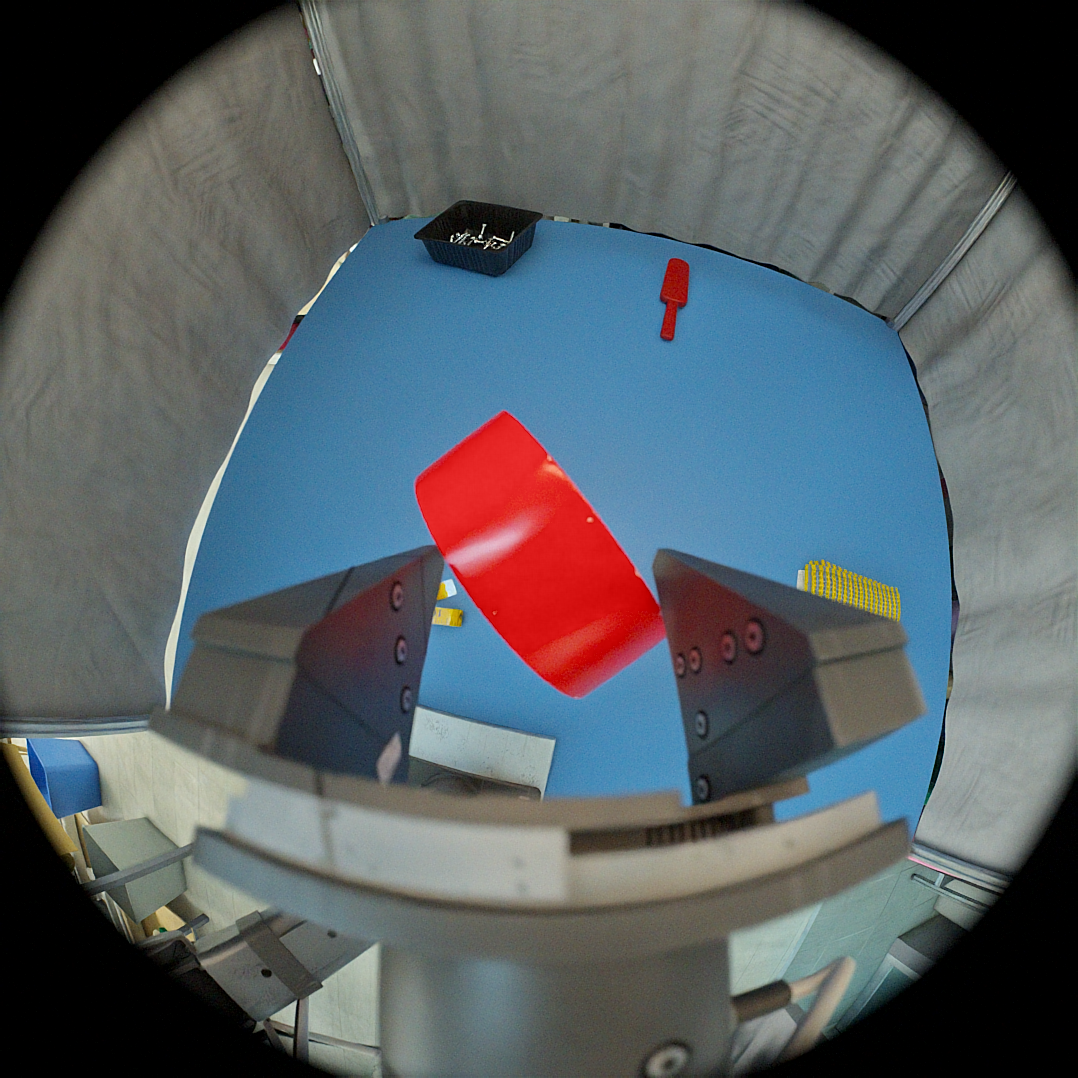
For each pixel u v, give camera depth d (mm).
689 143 429
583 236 633
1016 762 190
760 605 69
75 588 238
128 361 270
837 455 497
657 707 407
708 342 552
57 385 173
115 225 162
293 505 479
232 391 485
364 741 69
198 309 366
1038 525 253
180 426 393
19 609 144
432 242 548
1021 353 256
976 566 385
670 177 510
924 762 351
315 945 117
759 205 499
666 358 540
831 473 488
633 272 600
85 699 231
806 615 61
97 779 869
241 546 463
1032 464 271
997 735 247
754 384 530
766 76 249
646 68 306
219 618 51
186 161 203
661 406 515
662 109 371
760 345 554
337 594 71
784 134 339
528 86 371
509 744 385
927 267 429
